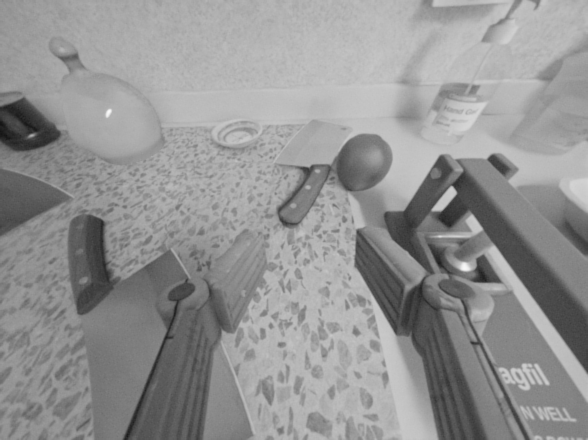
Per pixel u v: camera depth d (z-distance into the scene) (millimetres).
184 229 254
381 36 338
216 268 73
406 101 399
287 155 334
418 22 324
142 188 308
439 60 361
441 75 379
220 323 71
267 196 286
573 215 222
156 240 245
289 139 383
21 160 372
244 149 366
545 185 280
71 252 212
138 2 315
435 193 180
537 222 128
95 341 170
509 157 323
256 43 350
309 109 416
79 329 185
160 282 201
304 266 216
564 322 102
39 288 211
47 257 235
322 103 406
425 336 57
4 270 227
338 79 389
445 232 202
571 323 99
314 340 172
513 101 393
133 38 349
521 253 121
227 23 331
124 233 254
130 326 177
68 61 267
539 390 136
